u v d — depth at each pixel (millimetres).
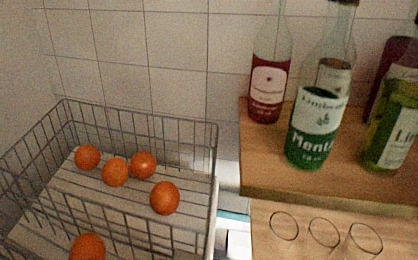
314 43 462
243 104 516
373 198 286
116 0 558
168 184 487
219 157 635
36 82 667
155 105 633
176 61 568
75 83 692
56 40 656
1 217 531
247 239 697
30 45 643
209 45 530
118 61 617
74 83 693
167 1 523
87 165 565
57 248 430
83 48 636
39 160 671
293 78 499
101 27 596
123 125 695
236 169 634
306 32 460
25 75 626
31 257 274
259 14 476
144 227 471
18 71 602
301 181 327
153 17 546
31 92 647
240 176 350
